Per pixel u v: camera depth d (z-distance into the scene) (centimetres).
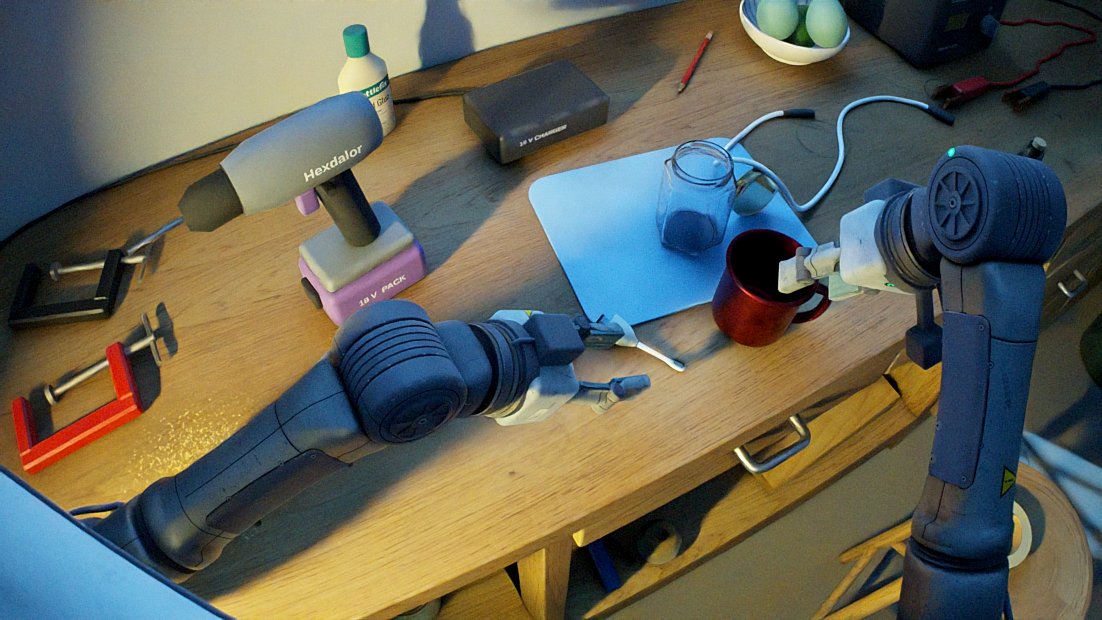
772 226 77.9
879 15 100.5
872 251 45.4
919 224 41.2
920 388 142.6
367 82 78.9
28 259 74.7
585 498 59.6
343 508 58.5
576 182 81.4
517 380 48.9
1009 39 109.3
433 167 83.1
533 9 98.1
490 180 81.9
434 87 92.4
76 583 8.3
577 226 77.4
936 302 72.4
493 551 56.7
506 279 73.3
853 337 69.6
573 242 76.0
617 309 70.9
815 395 67.1
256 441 42.9
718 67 96.3
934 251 41.0
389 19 88.3
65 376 65.0
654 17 103.9
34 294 71.0
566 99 83.1
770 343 68.1
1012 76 101.5
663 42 99.7
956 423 38.2
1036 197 34.5
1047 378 170.7
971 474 36.7
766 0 90.6
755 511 134.7
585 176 82.0
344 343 43.8
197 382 65.3
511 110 81.7
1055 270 111.8
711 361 67.8
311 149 54.2
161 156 84.9
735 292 64.2
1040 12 118.3
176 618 8.5
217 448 44.3
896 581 91.1
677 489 75.9
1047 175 35.4
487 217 78.4
